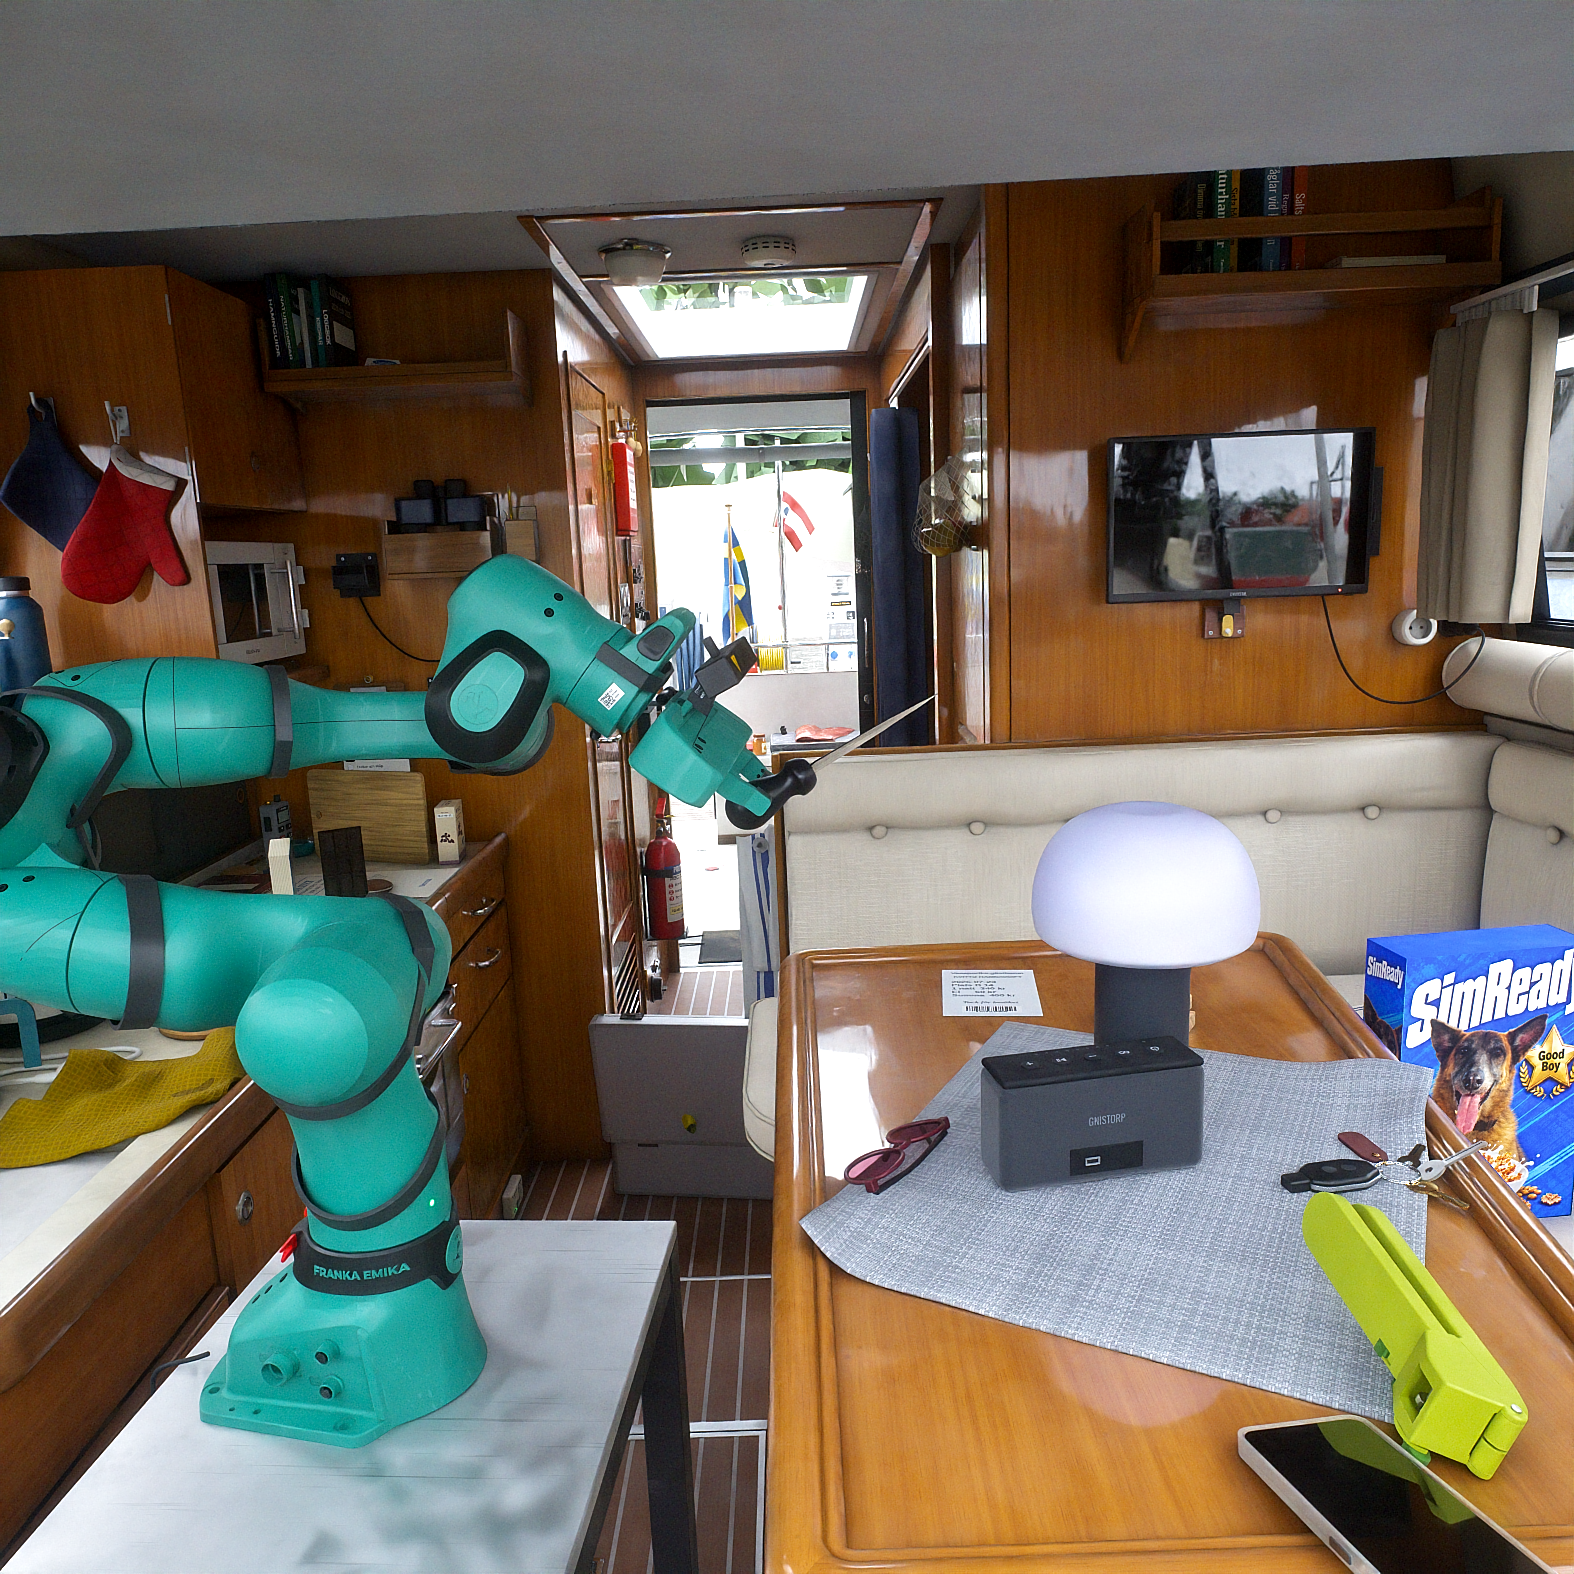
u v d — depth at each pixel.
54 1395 1.143
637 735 3.741
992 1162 0.962
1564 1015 1.310
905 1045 1.252
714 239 2.443
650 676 1.048
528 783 2.841
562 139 1.243
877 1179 0.945
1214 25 1.031
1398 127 1.355
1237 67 1.136
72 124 1.131
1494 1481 0.649
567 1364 1.035
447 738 1.034
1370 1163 0.954
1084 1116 0.945
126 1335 1.265
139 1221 1.235
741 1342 2.294
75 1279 1.125
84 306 2.150
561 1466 0.918
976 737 2.464
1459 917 2.159
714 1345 2.289
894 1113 1.101
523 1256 1.199
